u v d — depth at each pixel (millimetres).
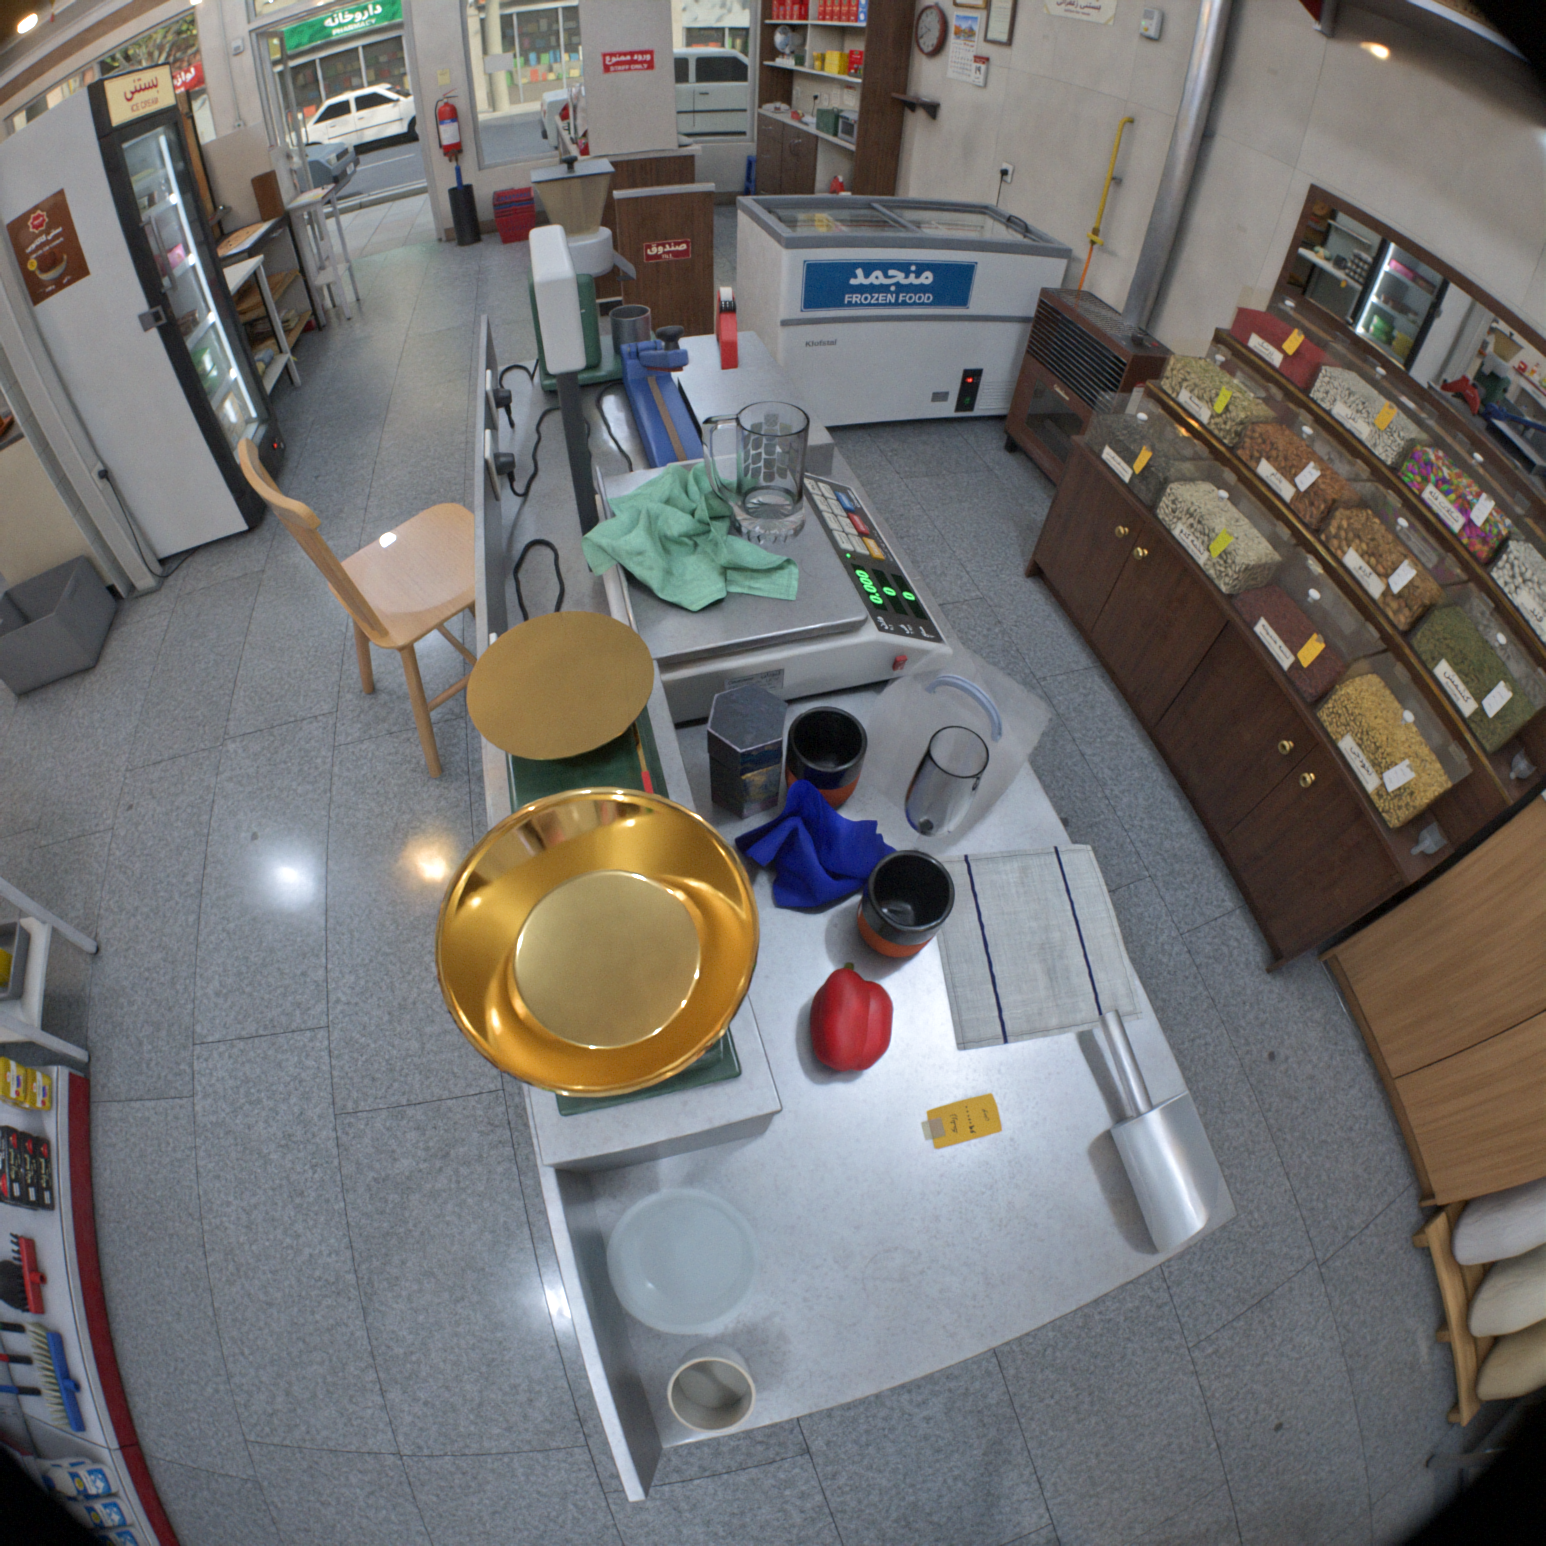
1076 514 1997
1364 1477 671
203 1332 957
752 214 2287
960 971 688
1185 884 1694
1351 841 1245
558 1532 826
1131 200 1941
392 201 6024
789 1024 658
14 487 1671
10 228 1064
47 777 1762
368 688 1974
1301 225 1345
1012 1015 661
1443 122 732
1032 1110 608
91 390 1691
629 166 2894
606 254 1157
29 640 1822
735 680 805
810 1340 489
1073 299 2184
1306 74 1034
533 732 500
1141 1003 666
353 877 1652
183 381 1854
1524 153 552
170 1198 1129
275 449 2620
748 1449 971
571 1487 897
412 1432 925
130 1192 1111
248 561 2359
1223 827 1658
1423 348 1147
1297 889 1420
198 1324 965
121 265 1425
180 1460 719
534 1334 1092
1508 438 996
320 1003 1460
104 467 1935
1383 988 1314
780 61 3762
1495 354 943
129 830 1678
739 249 2549
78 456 1736
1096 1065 631
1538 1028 845
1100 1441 932
